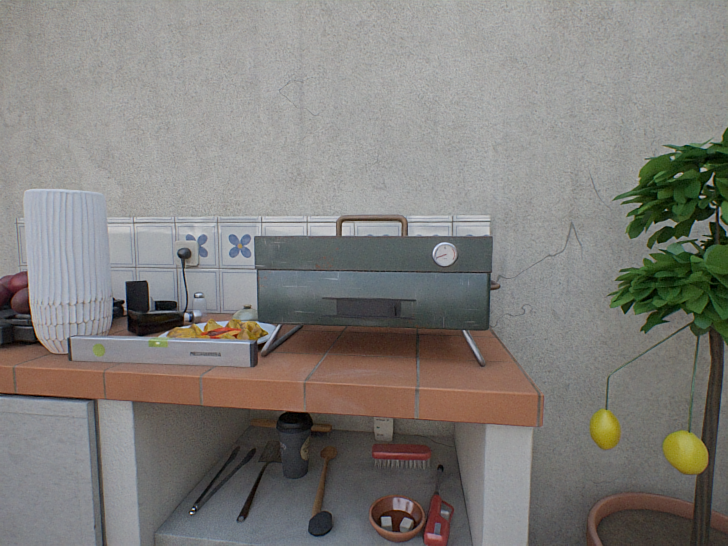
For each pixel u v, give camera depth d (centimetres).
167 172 129.8
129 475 79.2
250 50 122.5
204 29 123.9
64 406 77.4
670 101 108.2
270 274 81.4
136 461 79.1
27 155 136.2
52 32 130.8
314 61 120.2
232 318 113.2
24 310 91.9
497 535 70.1
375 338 99.3
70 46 130.4
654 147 109.7
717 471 115.2
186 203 129.9
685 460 66.4
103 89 130.2
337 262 79.2
